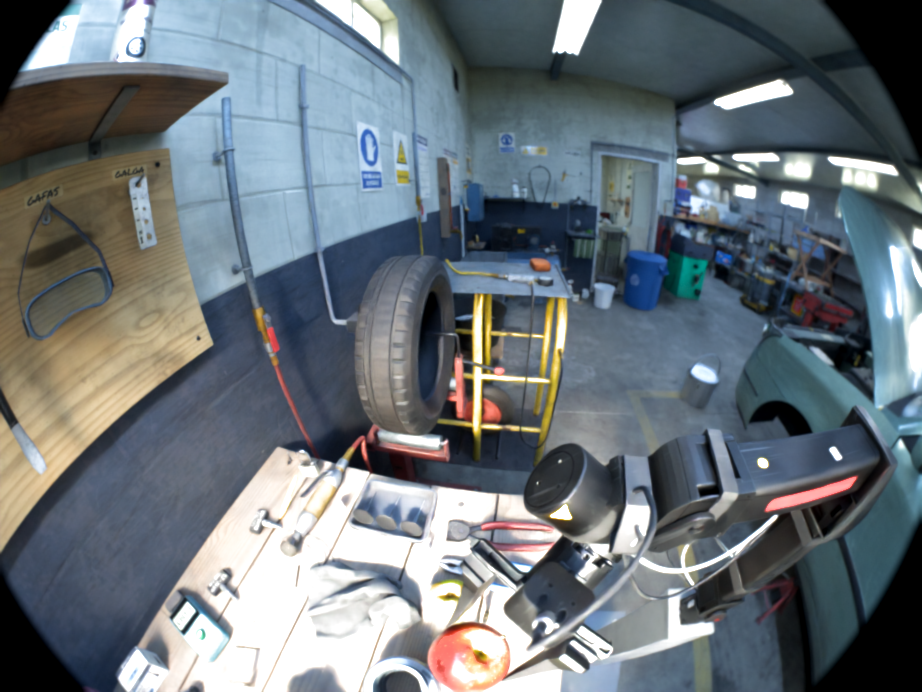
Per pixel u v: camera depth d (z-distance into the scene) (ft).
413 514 1.747
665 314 11.200
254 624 0.942
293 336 2.573
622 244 16.915
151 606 0.738
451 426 6.426
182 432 1.395
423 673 0.750
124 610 0.529
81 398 0.684
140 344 1.066
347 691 0.710
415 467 5.460
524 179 12.090
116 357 0.912
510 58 8.711
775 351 2.948
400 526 1.596
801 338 3.146
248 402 2.024
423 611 1.167
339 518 1.703
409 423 2.386
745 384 3.798
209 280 1.606
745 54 2.879
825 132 3.024
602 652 0.444
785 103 3.591
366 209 3.702
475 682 0.463
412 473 4.174
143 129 0.775
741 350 8.064
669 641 0.826
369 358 2.185
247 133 1.624
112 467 0.844
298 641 0.920
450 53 6.945
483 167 12.223
